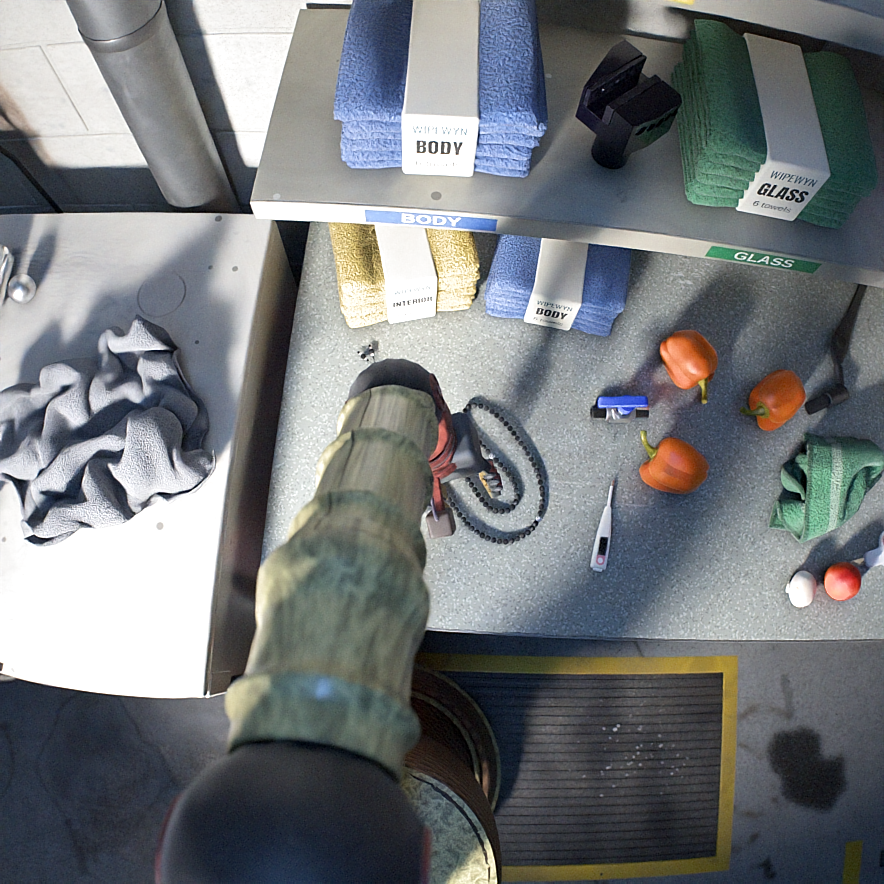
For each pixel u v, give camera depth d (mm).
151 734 1688
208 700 1720
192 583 848
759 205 665
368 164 667
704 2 393
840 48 716
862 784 1694
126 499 834
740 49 637
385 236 943
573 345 1036
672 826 1663
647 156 696
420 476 463
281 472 971
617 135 601
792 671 1781
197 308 947
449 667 1762
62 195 1149
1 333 930
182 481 839
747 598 943
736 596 944
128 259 966
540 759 1707
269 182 672
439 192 673
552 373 1023
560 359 1029
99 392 850
